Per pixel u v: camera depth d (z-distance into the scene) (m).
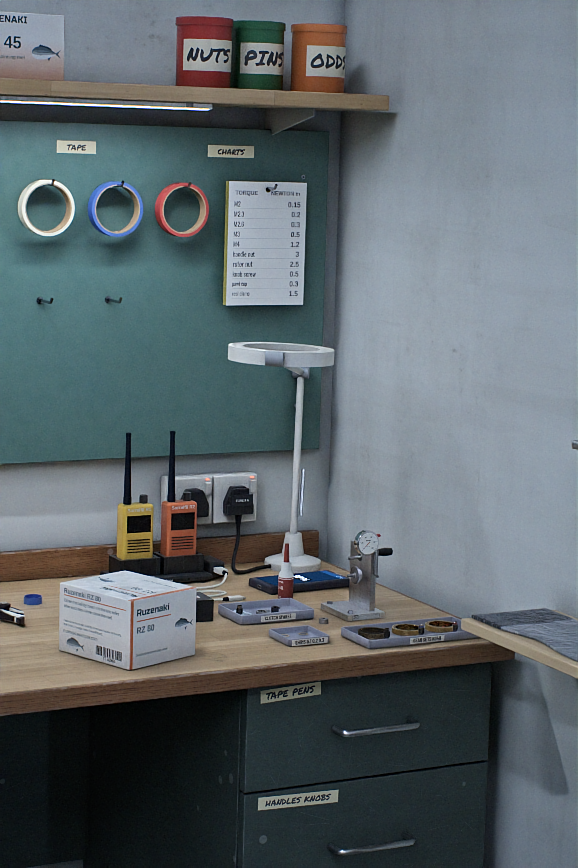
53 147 3.198
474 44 3.071
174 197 3.307
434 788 2.991
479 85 3.063
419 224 3.239
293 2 3.388
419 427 3.264
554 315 2.908
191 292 3.346
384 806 2.954
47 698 2.644
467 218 3.109
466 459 3.139
